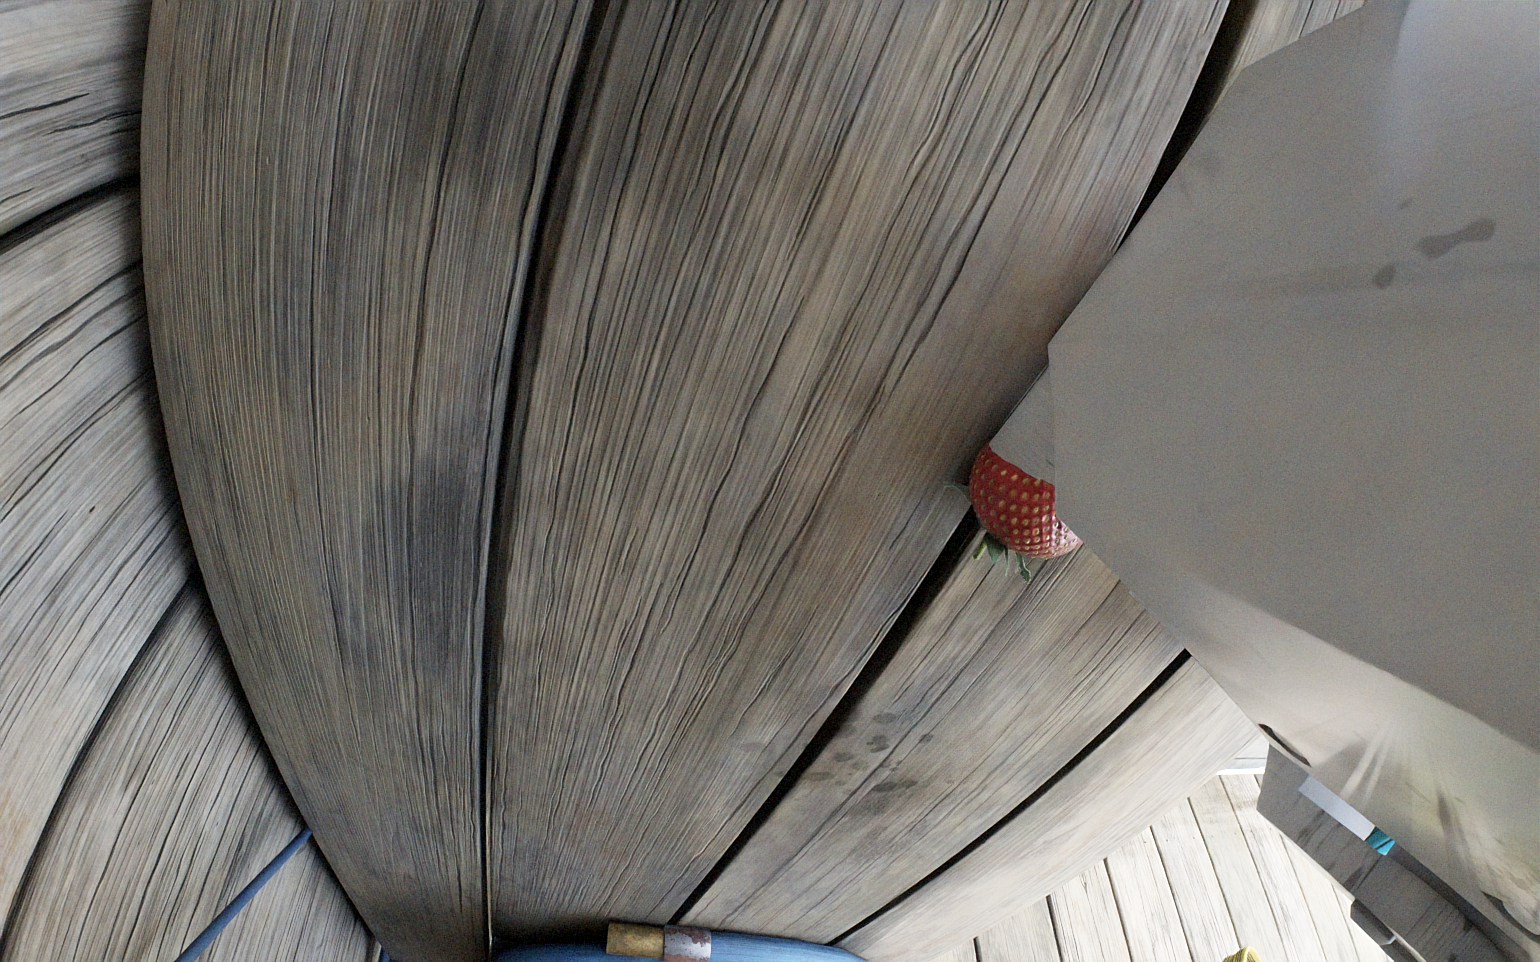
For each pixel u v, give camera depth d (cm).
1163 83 12.2
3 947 8.4
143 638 20.2
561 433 18.0
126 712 18.9
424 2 11.1
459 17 11.5
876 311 16.1
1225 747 30.6
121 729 18.4
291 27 10.9
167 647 22.2
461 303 15.6
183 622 23.6
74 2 7.8
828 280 15.6
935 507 19.7
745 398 17.5
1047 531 15.6
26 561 12.6
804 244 15.1
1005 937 96.4
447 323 15.9
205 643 25.8
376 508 19.4
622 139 13.5
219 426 17.4
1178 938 100.9
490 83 12.5
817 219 14.7
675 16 11.9
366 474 18.7
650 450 18.4
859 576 21.3
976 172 13.9
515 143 13.4
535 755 27.8
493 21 11.6
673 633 22.8
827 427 18.0
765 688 24.7
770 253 15.2
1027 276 15.4
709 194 14.3
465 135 13.1
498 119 13.0
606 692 24.8
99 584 16.9
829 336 16.5
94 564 16.5
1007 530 16.1
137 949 16.9
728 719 25.9
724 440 18.2
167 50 10.4
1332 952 99.5
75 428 14.5
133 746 19.3
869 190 14.3
